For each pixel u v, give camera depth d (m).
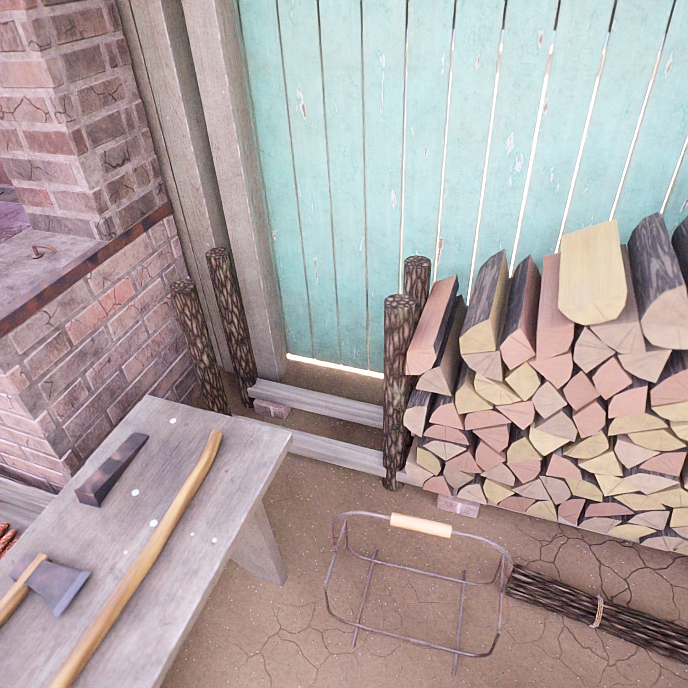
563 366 0.987
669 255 0.891
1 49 1.045
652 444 1.037
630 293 0.945
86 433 1.359
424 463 1.322
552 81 1.119
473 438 1.276
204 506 0.975
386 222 1.488
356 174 1.426
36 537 0.934
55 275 1.186
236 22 1.275
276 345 1.810
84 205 1.255
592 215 1.273
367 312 1.740
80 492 0.966
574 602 1.166
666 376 0.931
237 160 1.361
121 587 0.819
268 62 1.312
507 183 1.297
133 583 0.833
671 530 1.193
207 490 1.004
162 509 0.974
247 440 1.101
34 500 1.414
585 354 0.958
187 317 1.336
